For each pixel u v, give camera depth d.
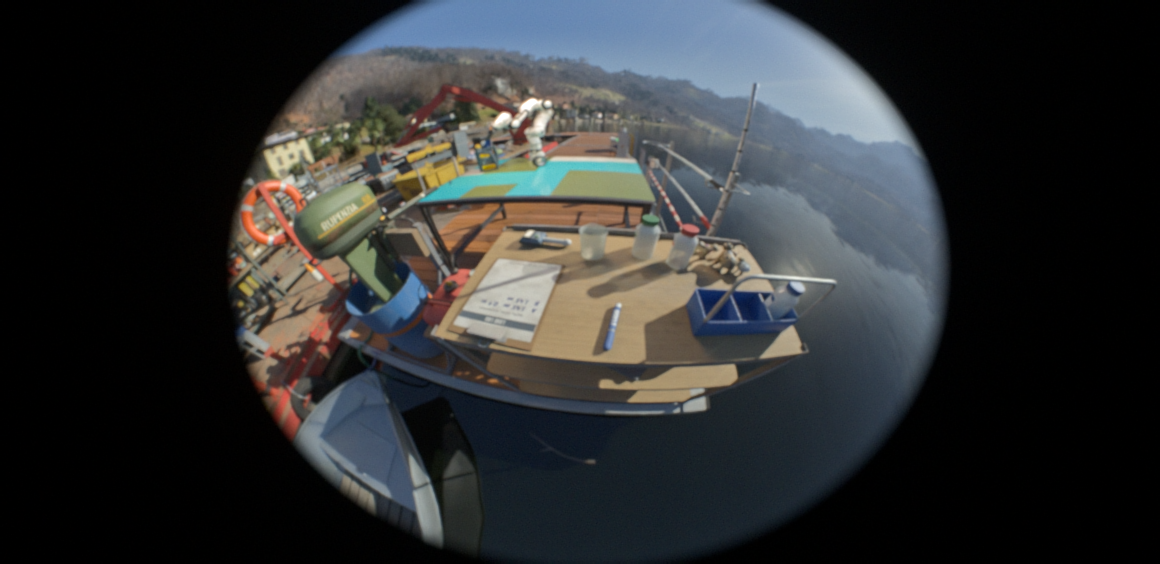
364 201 0.619
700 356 0.422
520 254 0.699
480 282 0.588
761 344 0.429
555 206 2.965
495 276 0.608
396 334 0.867
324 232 0.456
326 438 0.538
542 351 0.436
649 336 0.469
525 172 1.551
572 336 0.469
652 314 0.519
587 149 7.281
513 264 0.651
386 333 0.841
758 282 0.607
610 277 0.621
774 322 0.404
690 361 0.414
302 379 0.722
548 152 6.769
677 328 0.484
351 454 0.545
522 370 0.714
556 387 1.063
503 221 2.627
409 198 3.153
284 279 1.375
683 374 0.700
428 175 2.771
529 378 0.690
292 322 1.074
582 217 2.699
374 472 0.514
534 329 0.475
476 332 0.441
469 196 1.174
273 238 0.675
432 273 1.846
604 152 6.762
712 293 0.499
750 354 0.412
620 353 0.436
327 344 1.146
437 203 1.212
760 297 0.470
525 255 0.695
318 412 0.604
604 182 1.325
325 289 1.538
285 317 1.085
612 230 0.792
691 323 0.482
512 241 0.758
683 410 0.969
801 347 0.403
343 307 1.474
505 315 0.502
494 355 0.753
